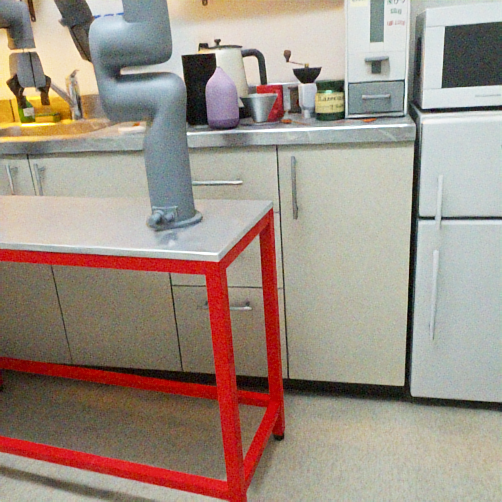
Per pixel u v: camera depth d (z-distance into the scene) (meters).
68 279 1.657
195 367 1.674
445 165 1.300
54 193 1.557
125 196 1.510
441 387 1.521
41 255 1.069
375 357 1.525
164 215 1.094
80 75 1.968
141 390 1.747
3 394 1.779
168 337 1.655
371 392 1.638
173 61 1.876
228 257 0.990
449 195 1.324
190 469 1.393
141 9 0.945
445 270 1.395
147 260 0.991
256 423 1.550
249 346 1.603
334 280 1.466
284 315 1.540
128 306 1.645
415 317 1.463
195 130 1.442
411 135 1.276
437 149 1.291
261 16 1.761
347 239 1.415
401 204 1.351
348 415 1.556
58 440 1.538
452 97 1.328
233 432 1.073
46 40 1.948
